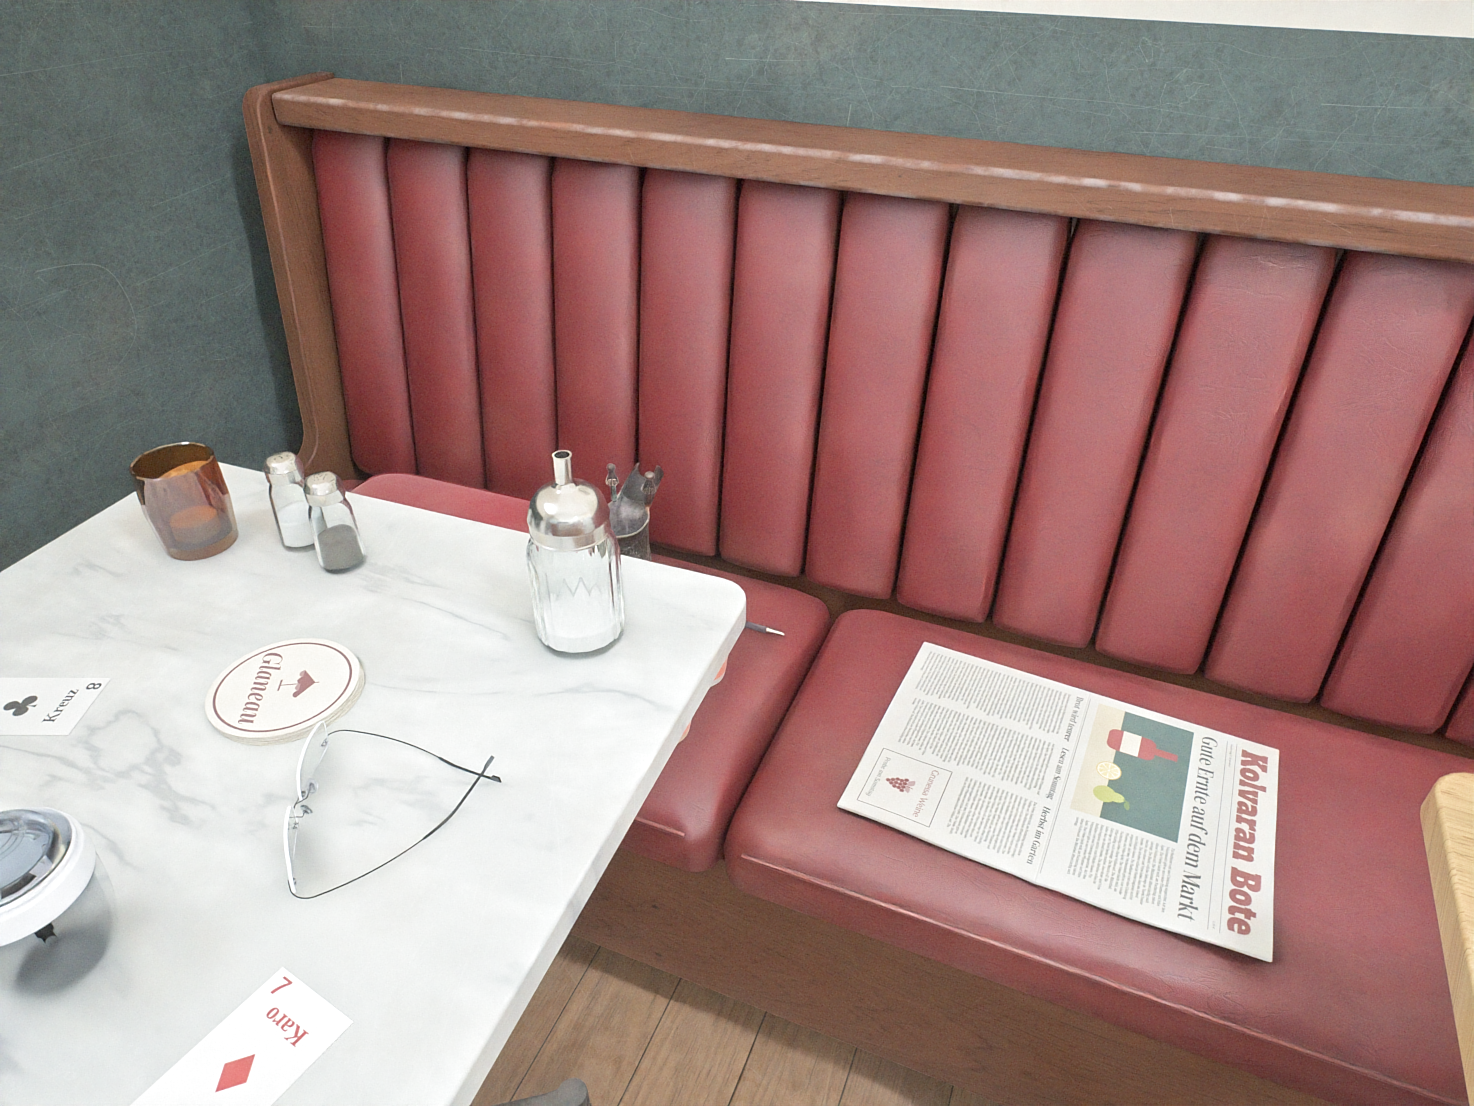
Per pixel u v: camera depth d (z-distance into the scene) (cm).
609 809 64.2
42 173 116.6
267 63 140.9
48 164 117.0
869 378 117.2
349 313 143.2
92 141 121.2
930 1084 122.4
